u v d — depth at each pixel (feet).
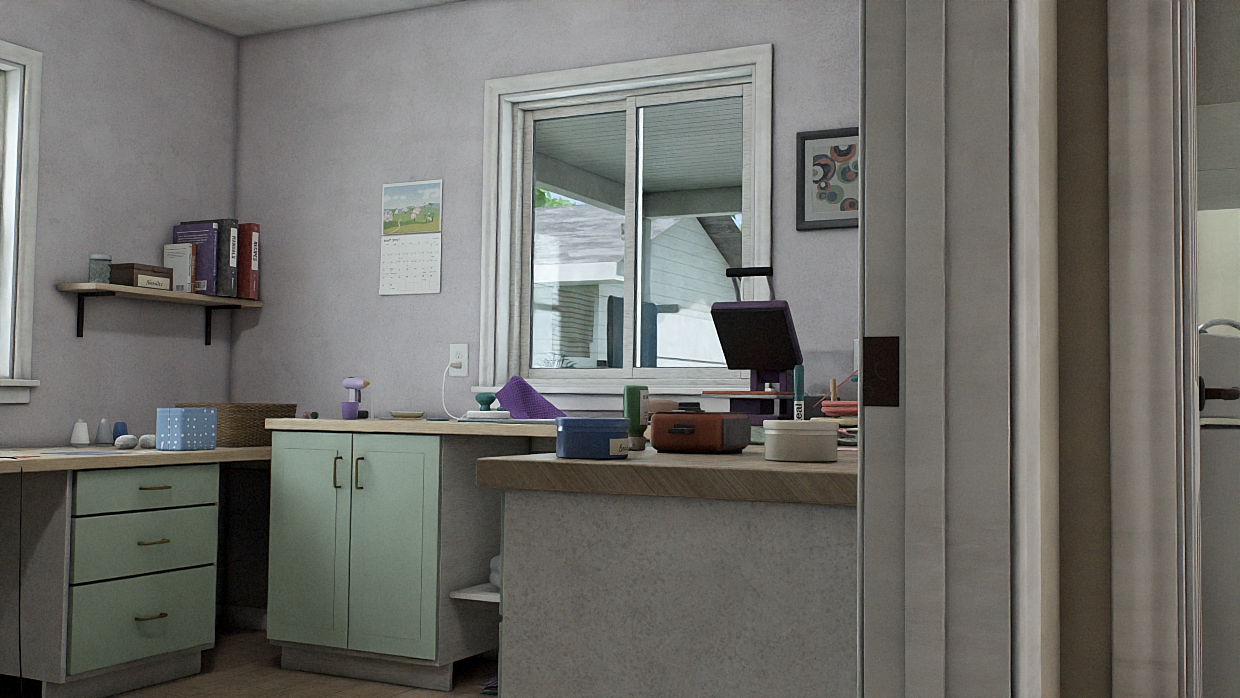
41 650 11.597
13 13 13.422
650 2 13.712
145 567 12.306
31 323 13.527
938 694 3.238
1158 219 4.072
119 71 14.711
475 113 14.711
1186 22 4.247
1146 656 4.017
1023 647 3.211
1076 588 4.161
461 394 14.600
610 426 4.865
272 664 13.741
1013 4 3.284
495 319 14.435
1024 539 3.232
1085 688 4.132
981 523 3.235
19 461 10.947
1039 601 3.335
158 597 12.453
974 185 3.288
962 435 3.269
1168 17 4.094
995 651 3.203
